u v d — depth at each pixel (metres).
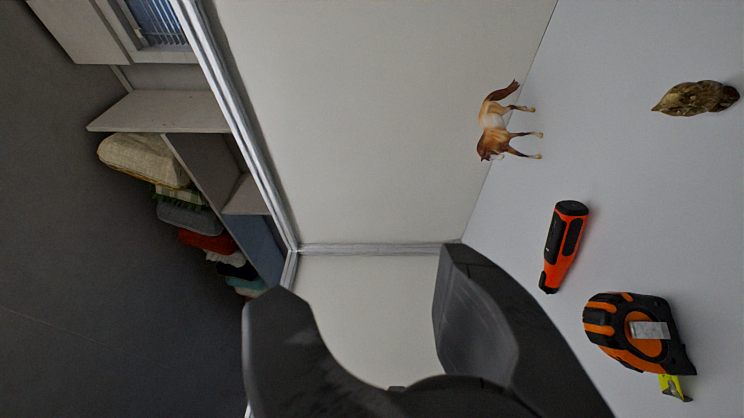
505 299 0.103
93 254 1.110
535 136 0.641
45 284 0.955
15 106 0.877
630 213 0.398
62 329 1.006
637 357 0.322
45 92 0.953
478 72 0.673
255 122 0.776
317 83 0.693
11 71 0.868
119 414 1.228
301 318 0.099
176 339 1.561
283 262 2.360
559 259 0.502
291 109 0.746
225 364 2.056
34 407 0.930
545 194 0.601
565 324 0.535
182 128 1.058
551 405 0.072
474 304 0.115
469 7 0.573
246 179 1.600
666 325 0.321
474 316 0.117
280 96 0.718
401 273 1.195
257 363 0.084
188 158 1.191
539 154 0.613
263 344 0.091
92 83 1.105
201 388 1.783
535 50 0.636
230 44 0.626
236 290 1.979
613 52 0.429
